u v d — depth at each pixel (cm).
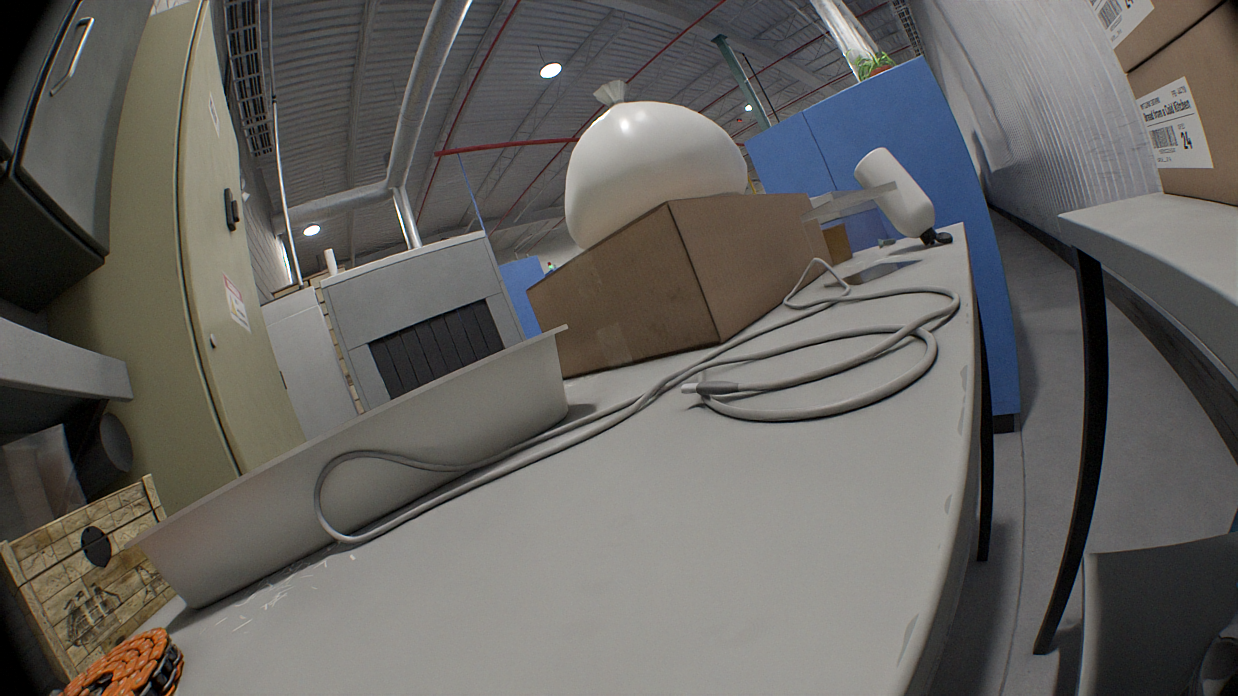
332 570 16.4
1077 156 119.5
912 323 17.7
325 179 527.4
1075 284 175.5
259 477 17.7
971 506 9.2
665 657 6.9
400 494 24.4
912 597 5.6
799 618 6.6
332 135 433.2
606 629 8.3
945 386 12.2
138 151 25.5
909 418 11.6
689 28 486.3
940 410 11.0
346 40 281.3
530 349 30.3
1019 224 440.8
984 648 50.0
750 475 13.2
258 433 58.2
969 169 90.7
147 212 30.3
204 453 39.0
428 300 178.6
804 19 584.2
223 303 56.9
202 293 44.3
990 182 674.7
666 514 12.9
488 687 7.0
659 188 47.9
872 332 21.9
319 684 7.1
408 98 374.4
